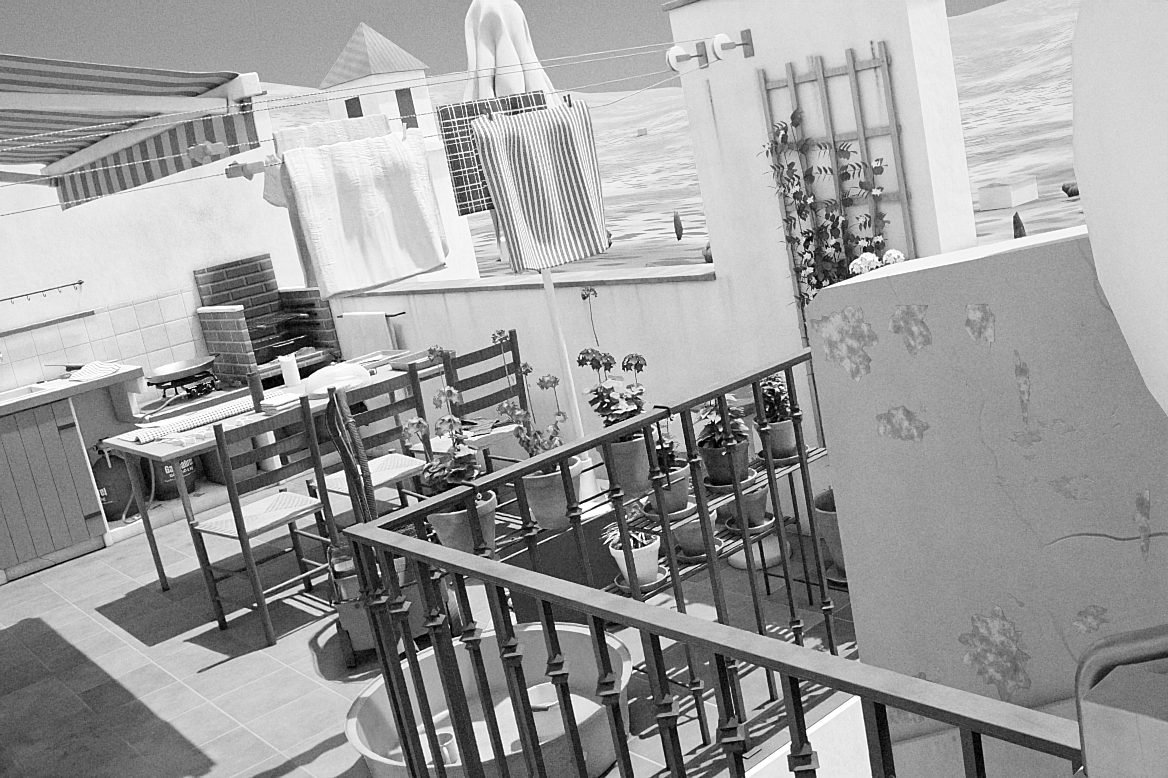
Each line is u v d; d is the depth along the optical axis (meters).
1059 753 1.103
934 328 1.862
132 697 4.094
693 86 4.167
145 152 4.062
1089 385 1.679
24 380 6.459
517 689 1.919
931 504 1.965
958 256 1.897
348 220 3.001
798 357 2.993
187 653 4.416
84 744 3.779
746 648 1.418
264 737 3.580
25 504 5.906
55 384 6.240
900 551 2.048
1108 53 0.458
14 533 5.877
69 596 5.443
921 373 1.906
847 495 2.109
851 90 3.626
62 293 6.581
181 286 7.012
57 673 4.471
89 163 4.567
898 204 3.633
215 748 3.569
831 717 3.047
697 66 4.125
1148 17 0.433
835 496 2.133
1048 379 1.728
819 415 4.125
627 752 1.733
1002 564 1.886
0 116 3.742
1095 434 1.693
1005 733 1.135
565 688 1.815
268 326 7.318
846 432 2.069
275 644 4.328
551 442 2.616
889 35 3.486
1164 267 0.454
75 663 4.542
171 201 6.954
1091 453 1.706
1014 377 1.772
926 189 3.538
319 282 2.908
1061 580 1.807
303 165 2.907
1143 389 1.616
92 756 3.678
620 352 4.919
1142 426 1.632
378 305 6.468
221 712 3.824
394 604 2.198
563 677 1.806
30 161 4.859
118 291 6.778
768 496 4.463
